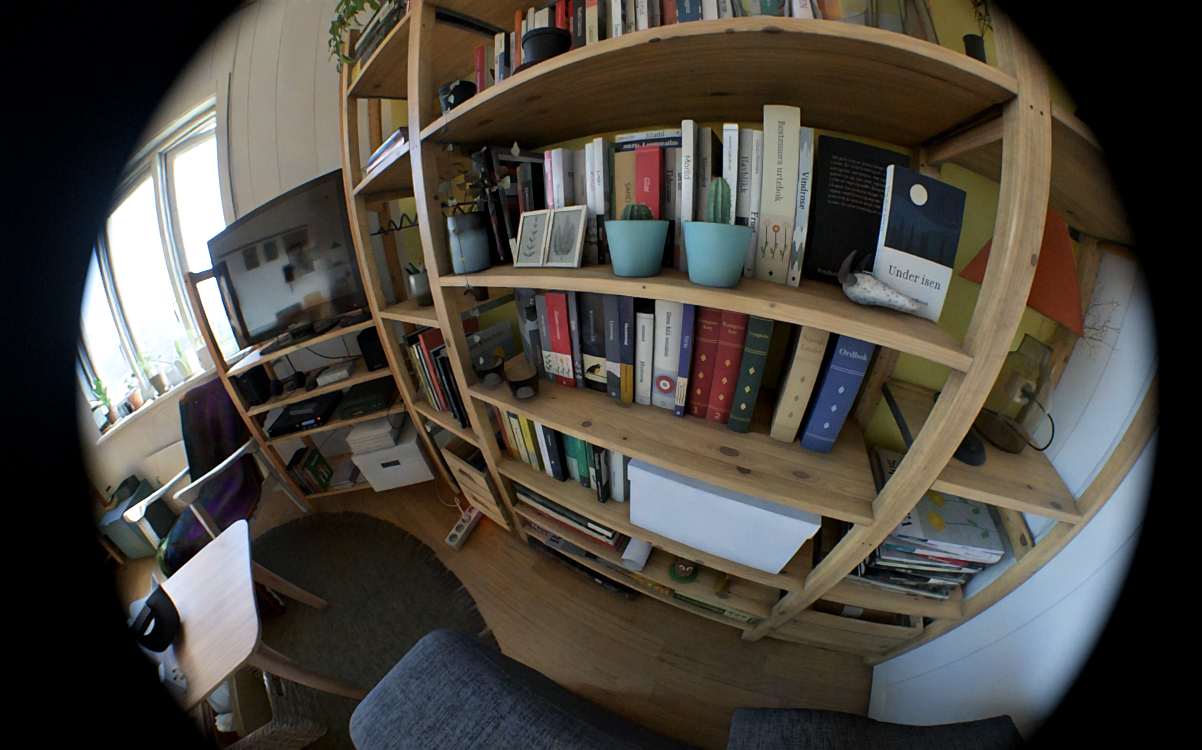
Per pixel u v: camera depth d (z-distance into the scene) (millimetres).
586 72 230
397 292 965
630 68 223
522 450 755
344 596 674
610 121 413
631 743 201
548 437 648
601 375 578
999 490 184
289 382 839
